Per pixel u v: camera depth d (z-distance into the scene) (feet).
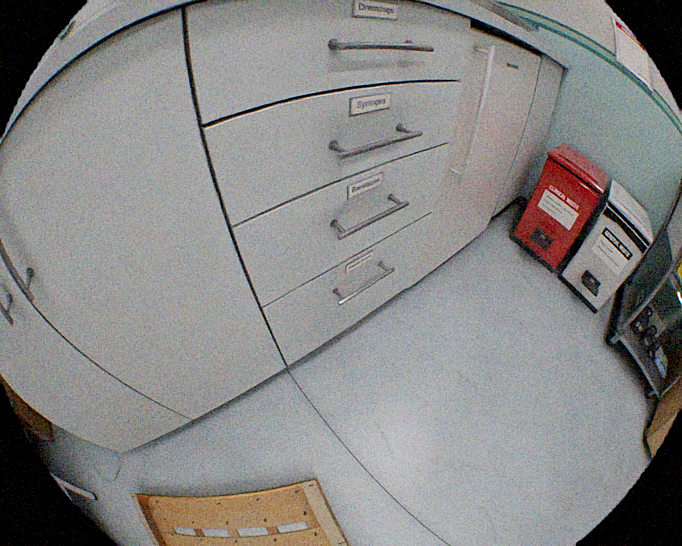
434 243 2.785
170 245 0.957
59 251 0.591
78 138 0.470
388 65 1.040
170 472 1.720
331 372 2.617
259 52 0.708
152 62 0.507
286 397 2.426
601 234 2.517
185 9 0.451
